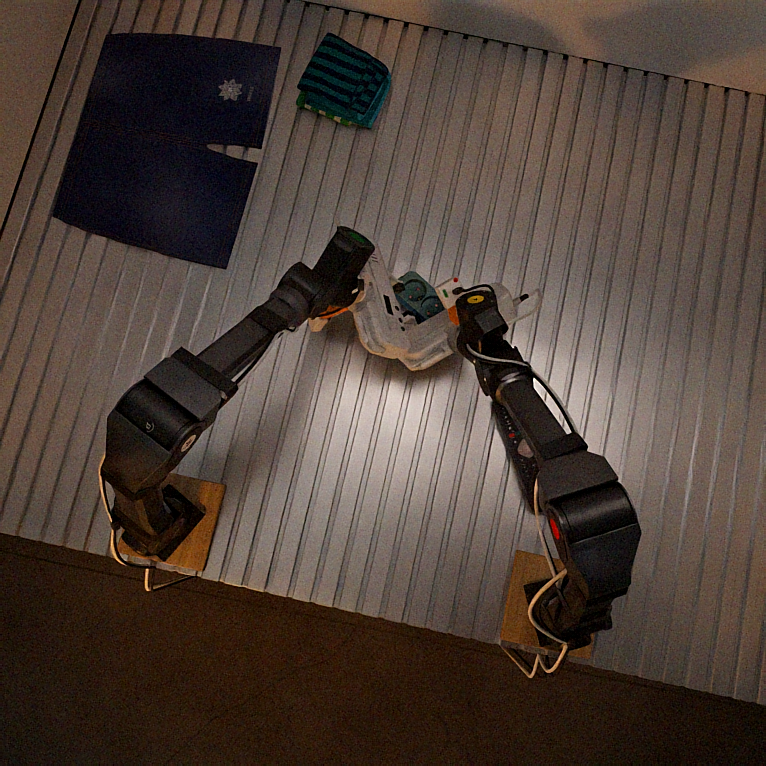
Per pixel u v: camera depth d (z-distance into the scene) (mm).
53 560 2020
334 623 1999
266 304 908
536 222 1262
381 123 1305
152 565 1163
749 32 1172
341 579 1162
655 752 1950
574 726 1960
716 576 1159
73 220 1249
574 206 1268
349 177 1274
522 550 1162
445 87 1306
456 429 1196
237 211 1256
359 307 1080
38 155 1273
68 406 1195
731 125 1299
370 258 1114
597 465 804
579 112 1300
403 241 1253
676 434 1200
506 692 1973
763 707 1974
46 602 2000
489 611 1145
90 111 1286
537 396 920
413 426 1196
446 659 1986
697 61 1263
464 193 1270
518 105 1301
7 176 1232
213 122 1285
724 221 1266
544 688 1976
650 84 1312
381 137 1287
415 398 1204
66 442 1184
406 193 1281
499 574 1155
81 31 1317
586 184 1276
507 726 1957
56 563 2019
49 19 1252
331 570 1153
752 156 1289
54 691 1959
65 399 1197
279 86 1302
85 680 1965
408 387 1219
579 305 1236
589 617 911
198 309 1228
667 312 1236
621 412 1204
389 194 1268
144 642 1984
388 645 1991
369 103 1272
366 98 1272
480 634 1139
